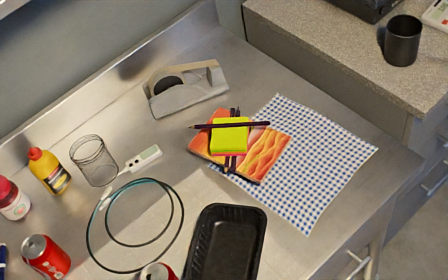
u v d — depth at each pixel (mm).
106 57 1223
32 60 1086
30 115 1166
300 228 971
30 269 1020
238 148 1018
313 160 1060
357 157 1045
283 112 1152
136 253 999
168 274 845
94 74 1196
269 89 1203
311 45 1270
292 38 1320
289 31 1313
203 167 1100
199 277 941
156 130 1187
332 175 1030
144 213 1052
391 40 1124
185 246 990
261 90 1205
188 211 1037
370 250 1394
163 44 1274
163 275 847
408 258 1795
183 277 951
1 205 1038
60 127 1199
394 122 1197
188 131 1168
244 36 1540
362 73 1183
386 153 1040
